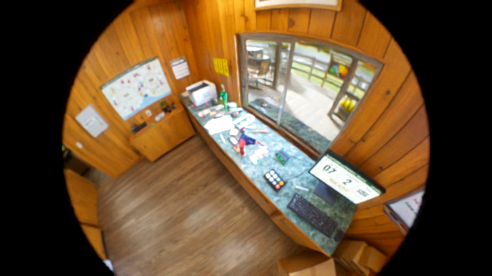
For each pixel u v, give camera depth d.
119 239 1.037
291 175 0.914
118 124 1.398
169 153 2.219
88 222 0.852
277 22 0.493
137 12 0.600
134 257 0.923
